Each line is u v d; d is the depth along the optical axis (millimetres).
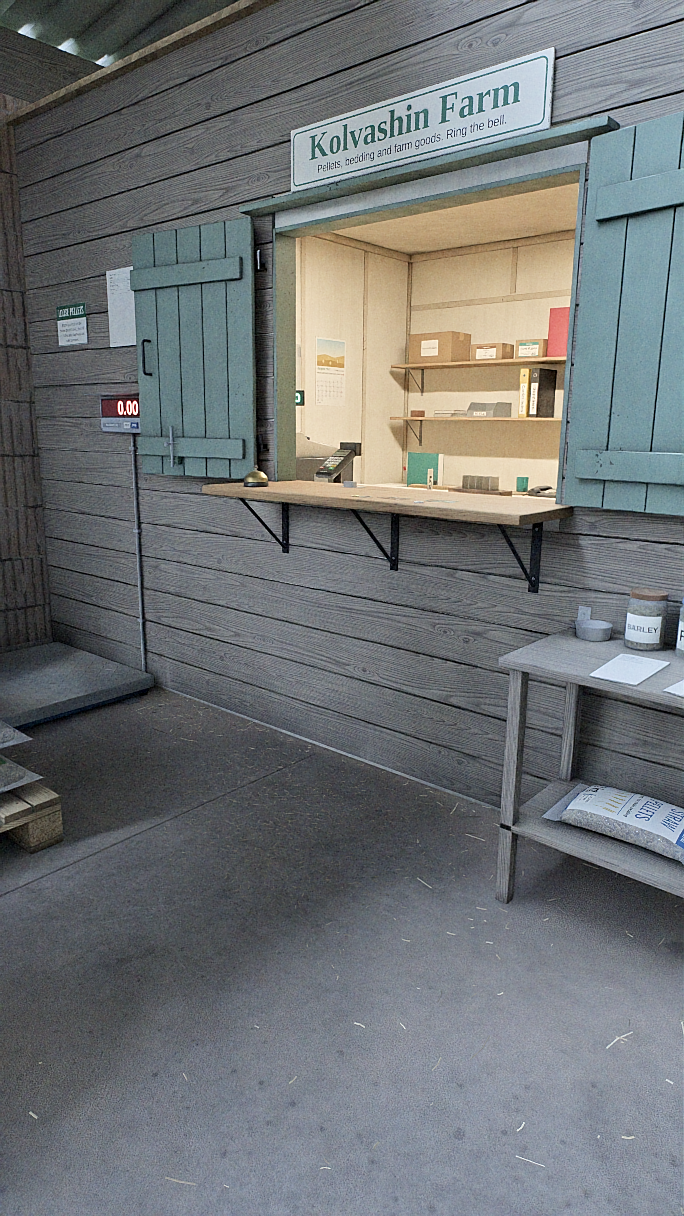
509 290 5155
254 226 2652
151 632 3450
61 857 2133
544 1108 1367
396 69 2204
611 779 2136
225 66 2618
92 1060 1457
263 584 2922
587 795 1922
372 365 5481
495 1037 1524
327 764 2736
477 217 4546
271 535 2850
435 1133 1316
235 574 3016
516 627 2267
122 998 1615
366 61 2268
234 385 2738
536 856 2167
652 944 1804
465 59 2066
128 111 2974
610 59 1834
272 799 2476
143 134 2941
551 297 4978
